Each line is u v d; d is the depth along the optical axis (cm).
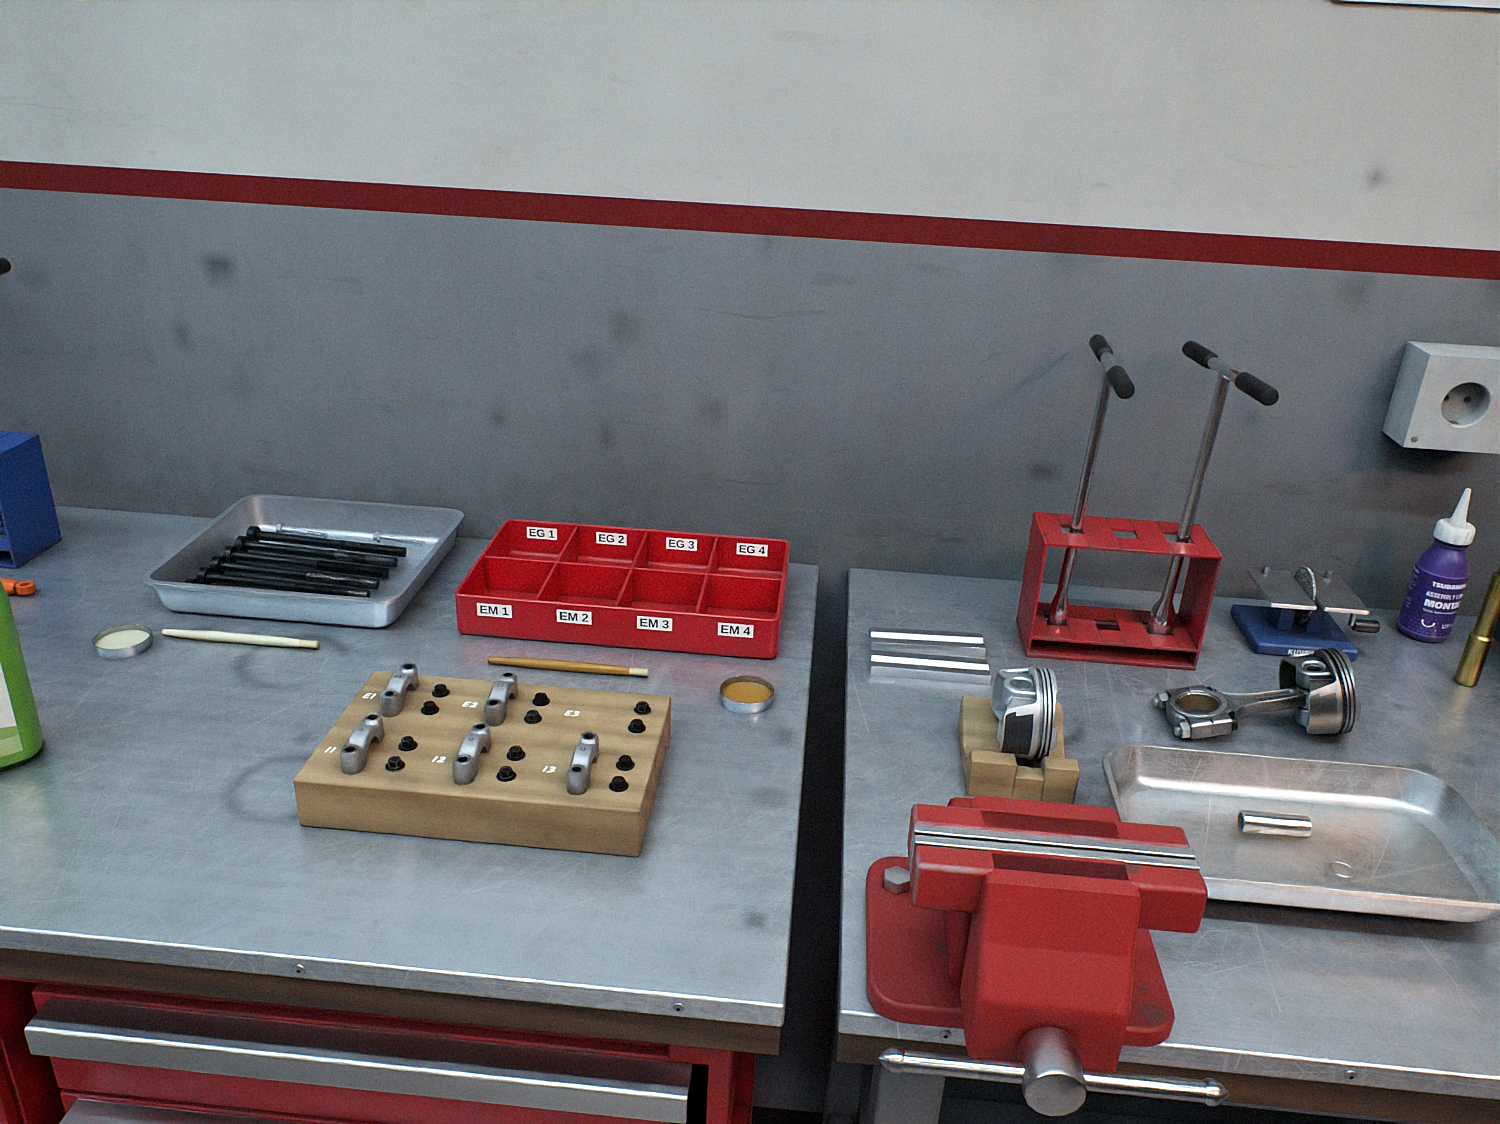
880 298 108.1
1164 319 106.7
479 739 78.6
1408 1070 64.1
